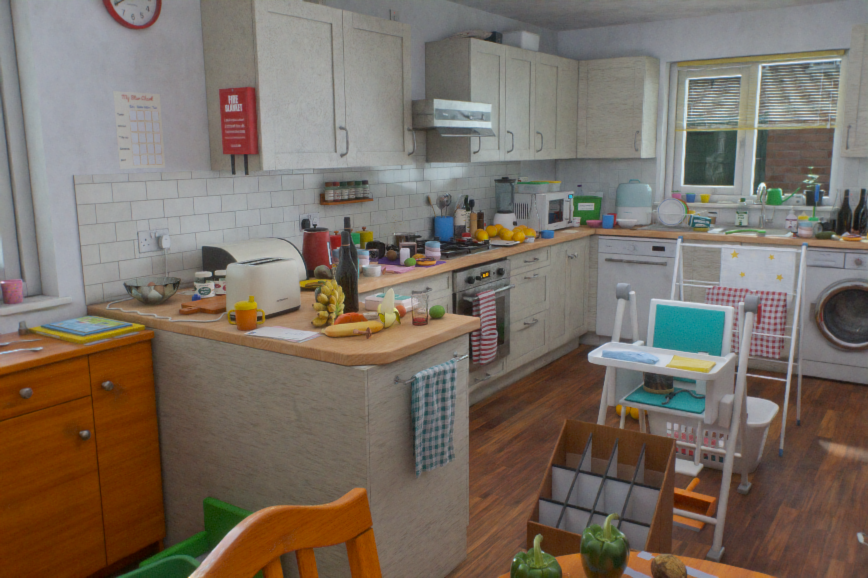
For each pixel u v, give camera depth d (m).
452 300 4.078
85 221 2.902
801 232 4.789
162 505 2.811
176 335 2.653
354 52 3.609
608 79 5.594
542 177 6.111
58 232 2.825
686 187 5.844
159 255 3.189
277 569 1.010
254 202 3.594
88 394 2.522
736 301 3.864
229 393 2.541
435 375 2.408
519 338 4.773
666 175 5.893
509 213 5.165
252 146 3.156
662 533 2.432
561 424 4.133
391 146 3.912
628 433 2.572
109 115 2.950
